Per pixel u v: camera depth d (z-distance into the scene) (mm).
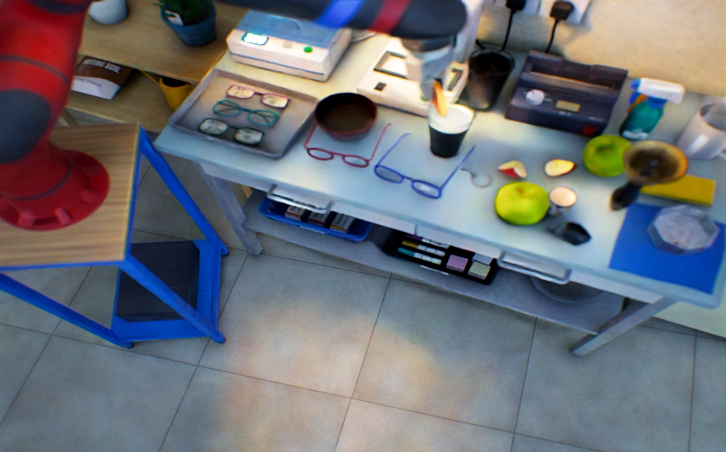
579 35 1370
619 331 1604
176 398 1907
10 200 1185
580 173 1305
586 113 1297
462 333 1995
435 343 1980
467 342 1981
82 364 1962
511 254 1335
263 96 1394
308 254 2139
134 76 2034
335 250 1824
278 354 1970
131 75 2037
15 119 947
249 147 1345
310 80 1439
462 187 1292
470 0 1185
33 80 958
